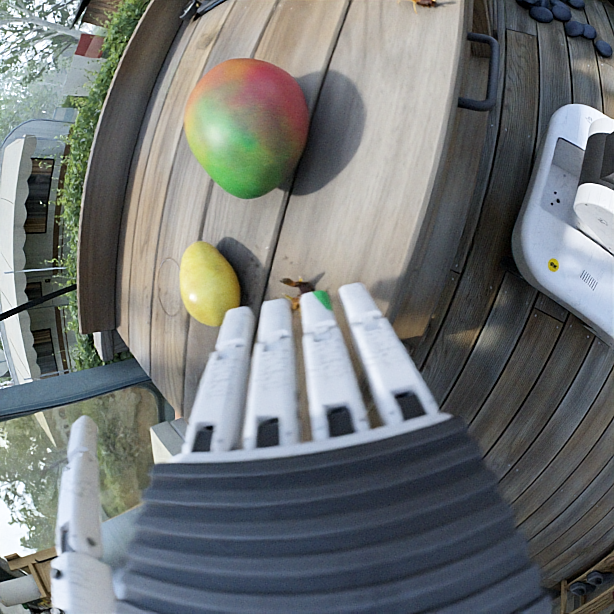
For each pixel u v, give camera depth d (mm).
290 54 184
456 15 94
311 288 205
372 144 161
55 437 2896
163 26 283
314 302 125
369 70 148
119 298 488
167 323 353
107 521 606
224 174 159
